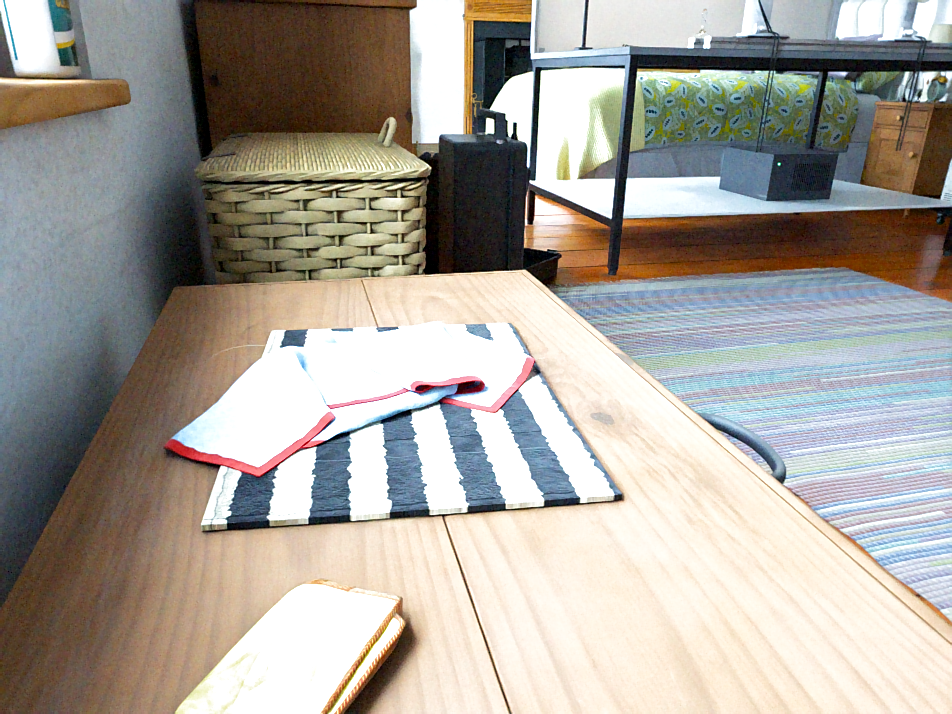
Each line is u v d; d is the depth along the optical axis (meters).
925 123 3.842
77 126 0.735
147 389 0.548
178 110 1.391
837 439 1.535
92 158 0.779
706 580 0.350
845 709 0.280
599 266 2.930
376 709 0.276
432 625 0.318
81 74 0.800
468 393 0.535
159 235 1.109
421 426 0.486
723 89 4.000
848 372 1.889
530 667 0.297
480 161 1.966
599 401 0.541
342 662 0.281
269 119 1.635
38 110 0.540
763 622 0.324
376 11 1.606
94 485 0.421
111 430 0.485
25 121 0.516
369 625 0.300
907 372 1.897
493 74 6.232
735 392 1.757
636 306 2.405
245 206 0.967
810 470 1.412
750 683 0.291
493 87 6.276
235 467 0.430
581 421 0.509
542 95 4.280
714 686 0.289
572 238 3.426
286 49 1.591
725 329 2.199
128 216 0.920
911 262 3.073
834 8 3.743
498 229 2.049
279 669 0.278
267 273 1.007
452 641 0.309
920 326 2.254
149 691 0.282
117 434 0.480
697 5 3.567
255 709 0.261
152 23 1.194
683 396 1.734
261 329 0.680
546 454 0.453
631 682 0.290
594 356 0.628
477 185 1.989
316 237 1.005
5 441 0.508
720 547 0.375
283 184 0.966
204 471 0.437
